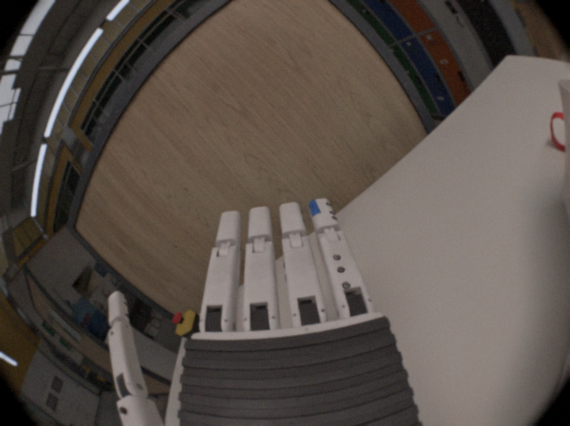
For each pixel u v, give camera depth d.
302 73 0.456
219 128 0.500
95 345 1.009
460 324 0.151
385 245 0.323
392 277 0.272
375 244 0.341
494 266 0.154
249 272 0.100
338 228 0.124
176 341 2.433
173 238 0.621
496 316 0.118
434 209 0.288
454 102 1.262
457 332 0.147
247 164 0.548
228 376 0.052
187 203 0.577
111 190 0.529
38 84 2.012
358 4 1.161
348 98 0.490
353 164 0.570
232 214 0.140
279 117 0.503
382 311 0.245
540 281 0.085
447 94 1.274
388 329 0.060
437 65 1.104
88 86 3.165
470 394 0.082
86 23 2.034
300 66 0.447
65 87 1.027
